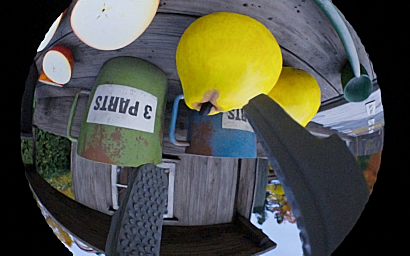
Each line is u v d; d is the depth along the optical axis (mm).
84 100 262
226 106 78
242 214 305
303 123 117
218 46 56
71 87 198
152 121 157
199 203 1016
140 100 142
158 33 106
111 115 118
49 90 172
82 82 187
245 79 64
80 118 252
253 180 1164
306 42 83
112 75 126
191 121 195
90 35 51
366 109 106
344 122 252
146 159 143
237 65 60
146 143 146
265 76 65
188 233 245
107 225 186
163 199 65
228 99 74
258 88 71
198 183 1049
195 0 67
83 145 104
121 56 137
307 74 95
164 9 75
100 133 110
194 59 65
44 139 553
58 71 79
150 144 152
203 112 82
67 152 965
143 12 53
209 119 169
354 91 83
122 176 2142
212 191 1062
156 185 66
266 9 64
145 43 119
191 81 73
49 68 61
